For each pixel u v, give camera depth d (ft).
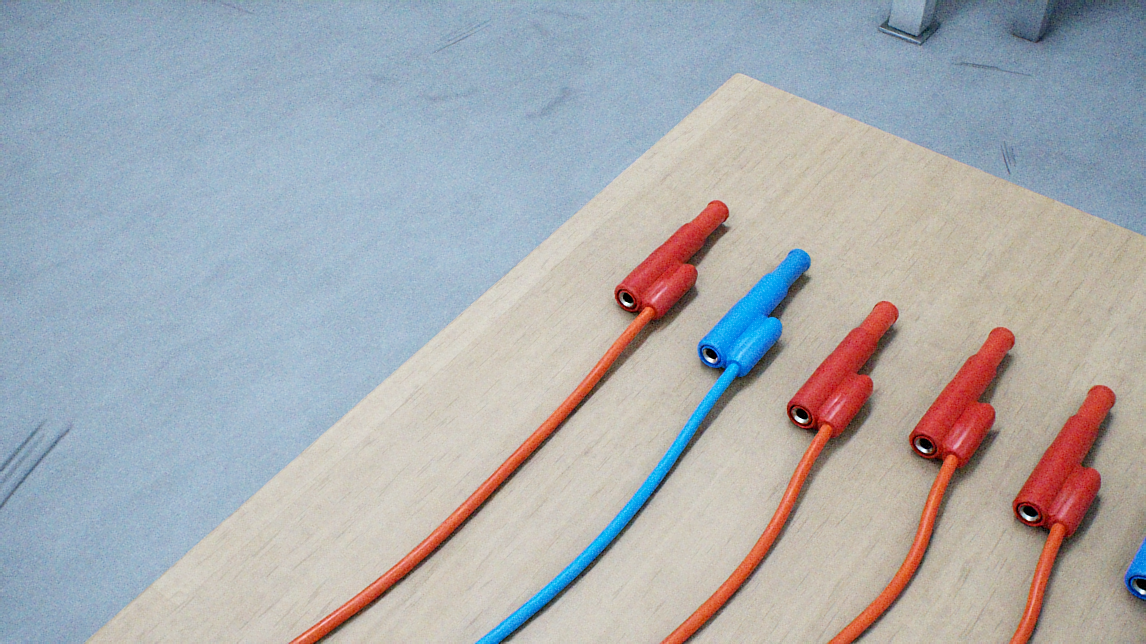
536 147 6.607
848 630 1.368
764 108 1.986
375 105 6.801
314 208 6.254
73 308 5.770
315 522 1.457
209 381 5.508
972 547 1.459
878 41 7.315
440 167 6.482
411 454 1.525
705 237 1.764
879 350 1.656
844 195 1.855
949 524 1.479
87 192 6.285
